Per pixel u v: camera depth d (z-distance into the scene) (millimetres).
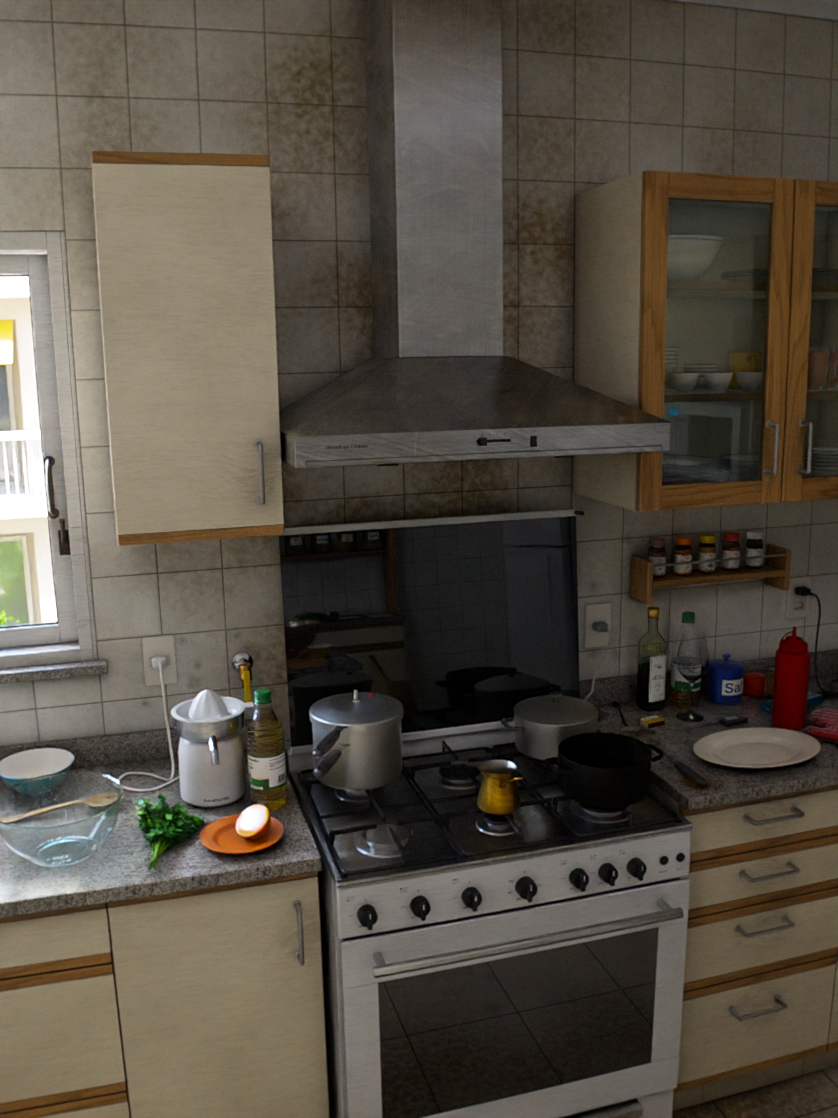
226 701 2151
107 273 1801
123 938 1808
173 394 1874
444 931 1902
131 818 2028
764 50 2449
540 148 2337
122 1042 1867
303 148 2187
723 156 2472
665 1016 2098
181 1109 1908
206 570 2305
